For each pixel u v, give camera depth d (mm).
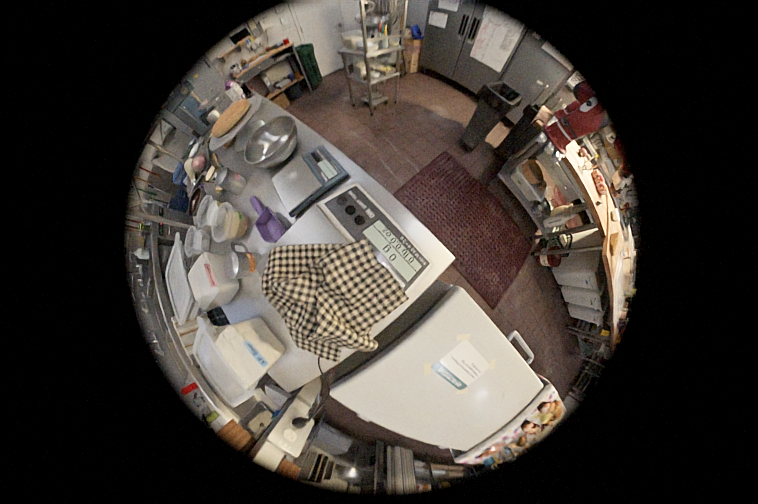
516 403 275
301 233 268
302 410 224
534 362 1003
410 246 304
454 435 267
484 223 1261
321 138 394
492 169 1360
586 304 668
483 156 1386
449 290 414
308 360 304
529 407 242
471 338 348
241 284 334
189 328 460
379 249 284
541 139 395
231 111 267
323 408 1000
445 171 1337
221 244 352
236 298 327
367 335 264
